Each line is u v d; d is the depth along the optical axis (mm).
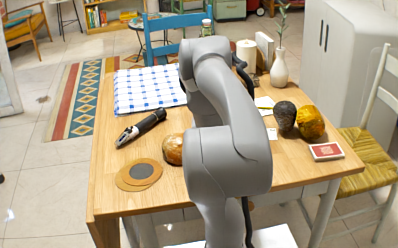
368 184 1223
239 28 4113
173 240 1623
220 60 380
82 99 2816
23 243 1585
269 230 797
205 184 284
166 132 1053
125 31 4249
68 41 4131
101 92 1343
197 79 360
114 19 4499
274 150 958
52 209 1799
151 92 1241
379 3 2648
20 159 2179
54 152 2234
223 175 284
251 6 4424
